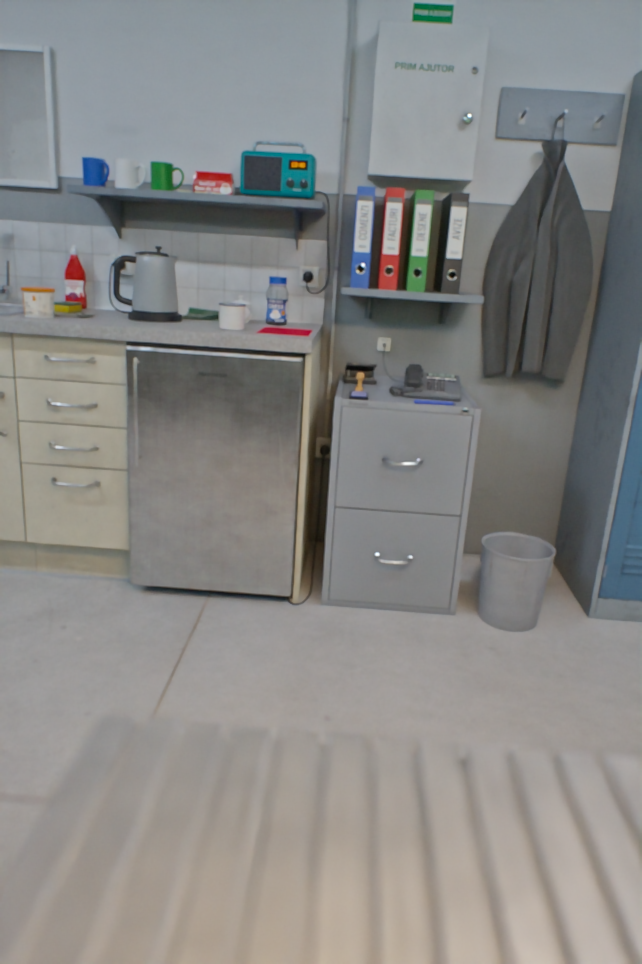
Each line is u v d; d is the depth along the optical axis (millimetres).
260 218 2616
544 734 1836
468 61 2304
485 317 2658
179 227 2638
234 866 415
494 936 396
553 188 2439
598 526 2442
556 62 2426
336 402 2234
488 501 2897
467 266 2634
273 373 2178
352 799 473
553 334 2588
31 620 2223
